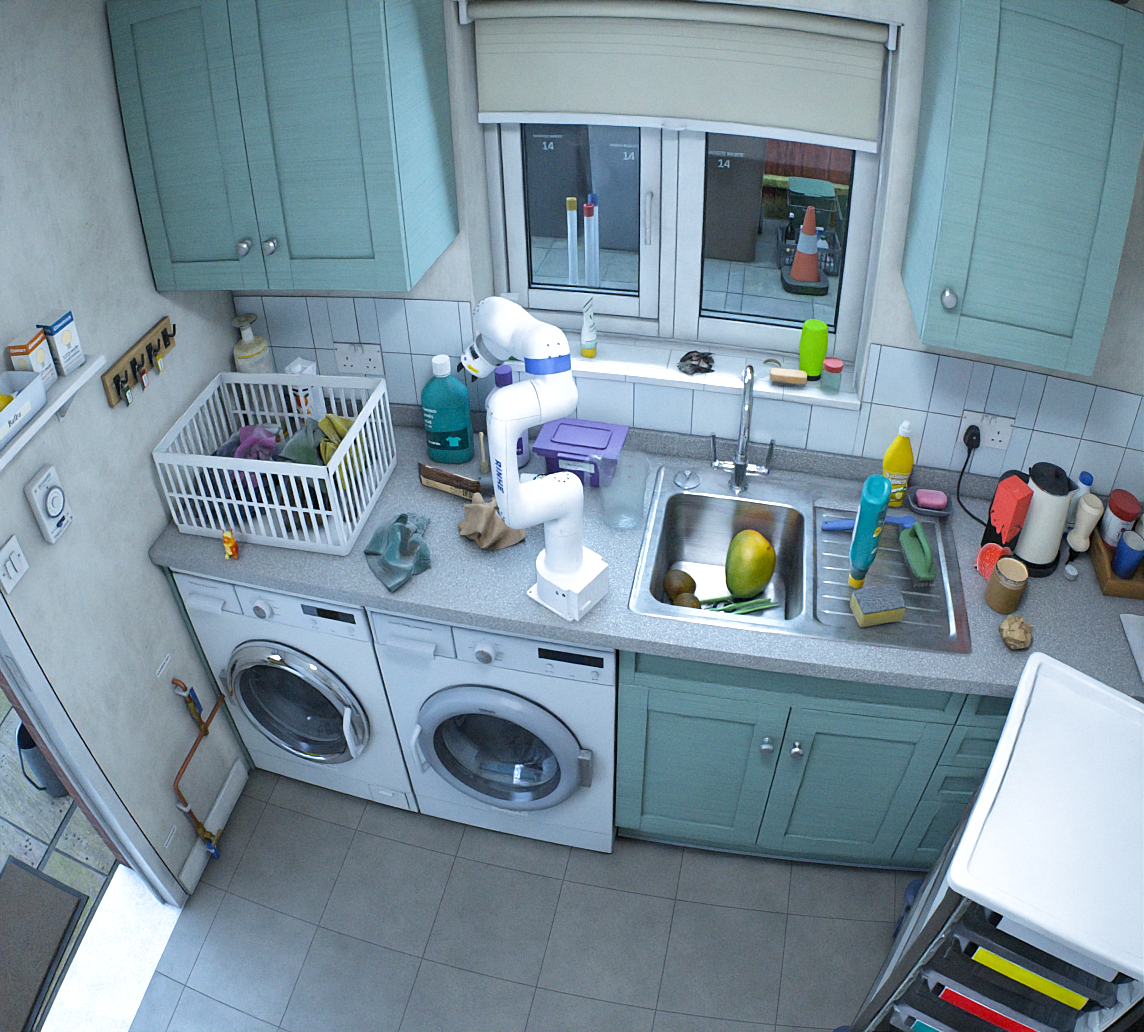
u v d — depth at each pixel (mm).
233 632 2107
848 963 2011
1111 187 1202
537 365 1508
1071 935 1041
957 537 1913
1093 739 1331
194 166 1620
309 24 1387
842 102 1620
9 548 1439
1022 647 1607
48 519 1532
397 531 1882
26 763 2494
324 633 2003
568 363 1517
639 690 1870
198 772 2246
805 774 1940
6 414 1250
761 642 1696
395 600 1819
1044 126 1191
